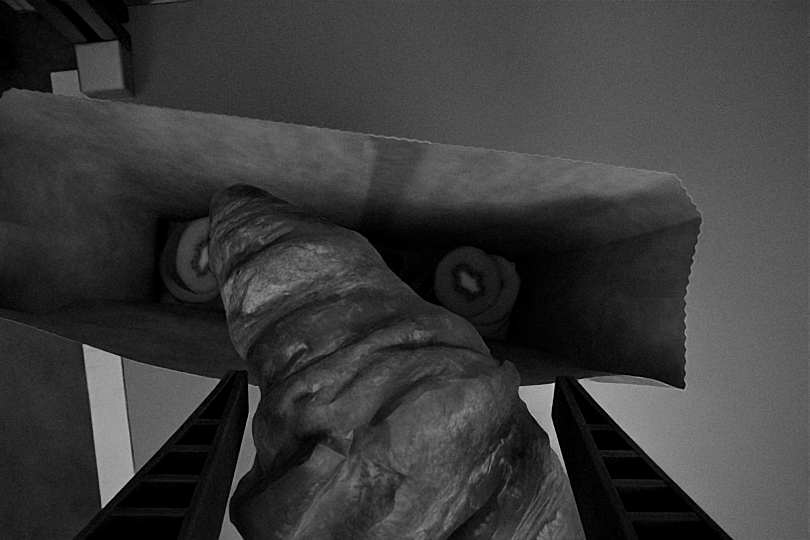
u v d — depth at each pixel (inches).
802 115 29.38
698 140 29.00
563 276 21.07
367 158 13.94
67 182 16.92
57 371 59.75
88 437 59.88
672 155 28.91
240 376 7.14
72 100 12.21
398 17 28.08
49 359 59.71
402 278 25.75
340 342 7.21
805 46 29.43
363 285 7.63
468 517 6.67
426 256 25.54
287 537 6.75
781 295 29.20
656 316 14.37
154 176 18.12
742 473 28.96
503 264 25.19
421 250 25.96
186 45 27.40
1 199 13.42
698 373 28.87
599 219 17.00
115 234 20.06
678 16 29.01
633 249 16.36
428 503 6.56
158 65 27.30
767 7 29.32
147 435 27.08
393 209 19.02
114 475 27.08
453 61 28.23
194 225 23.73
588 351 18.31
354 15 27.94
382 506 6.57
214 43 27.48
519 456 6.89
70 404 59.80
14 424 59.41
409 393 6.61
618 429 6.53
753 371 29.06
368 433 6.59
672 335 13.73
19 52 59.85
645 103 28.84
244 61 27.57
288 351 7.32
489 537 6.59
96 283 19.50
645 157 28.81
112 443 27.09
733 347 29.00
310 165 15.03
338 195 18.08
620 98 28.76
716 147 29.06
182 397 27.20
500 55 28.39
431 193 16.48
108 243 19.28
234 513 7.02
